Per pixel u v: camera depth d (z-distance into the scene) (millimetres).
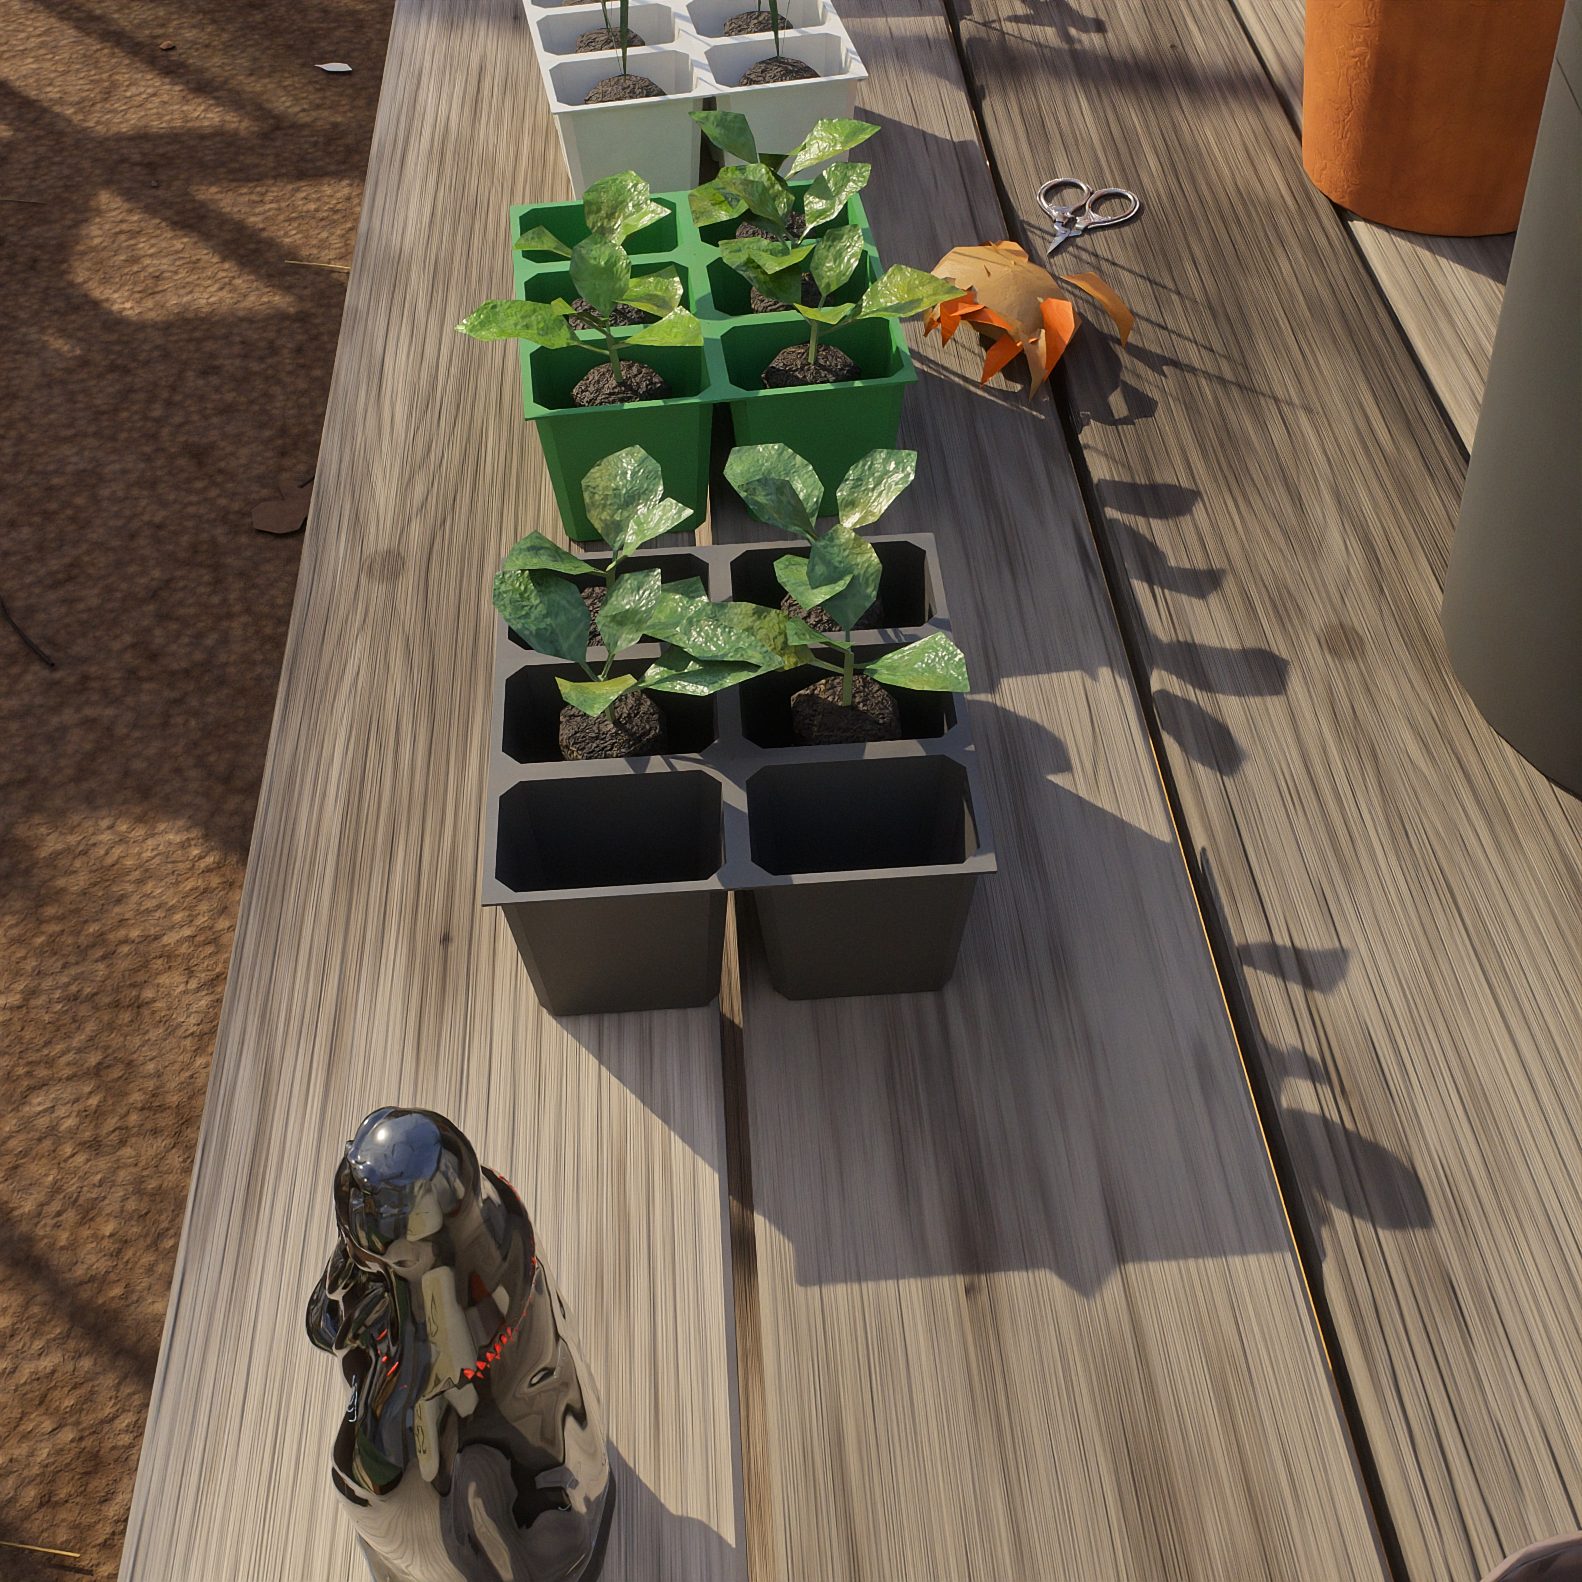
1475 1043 477
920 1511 398
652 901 449
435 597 605
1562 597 499
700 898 449
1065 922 507
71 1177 1386
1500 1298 429
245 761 1681
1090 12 884
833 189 616
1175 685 570
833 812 483
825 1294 432
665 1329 427
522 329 577
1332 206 761
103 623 1812
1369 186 737
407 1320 298
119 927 1550
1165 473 642
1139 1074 472
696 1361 422
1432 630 584
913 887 452
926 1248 440
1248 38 882
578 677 502
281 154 2439
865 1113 466
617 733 486
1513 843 523
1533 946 498
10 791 1659
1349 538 616
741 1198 1019
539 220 664
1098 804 536
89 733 1708
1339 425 658
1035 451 652
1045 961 498
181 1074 1448
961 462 648
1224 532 619
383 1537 319
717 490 640
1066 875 518
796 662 477
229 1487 404
